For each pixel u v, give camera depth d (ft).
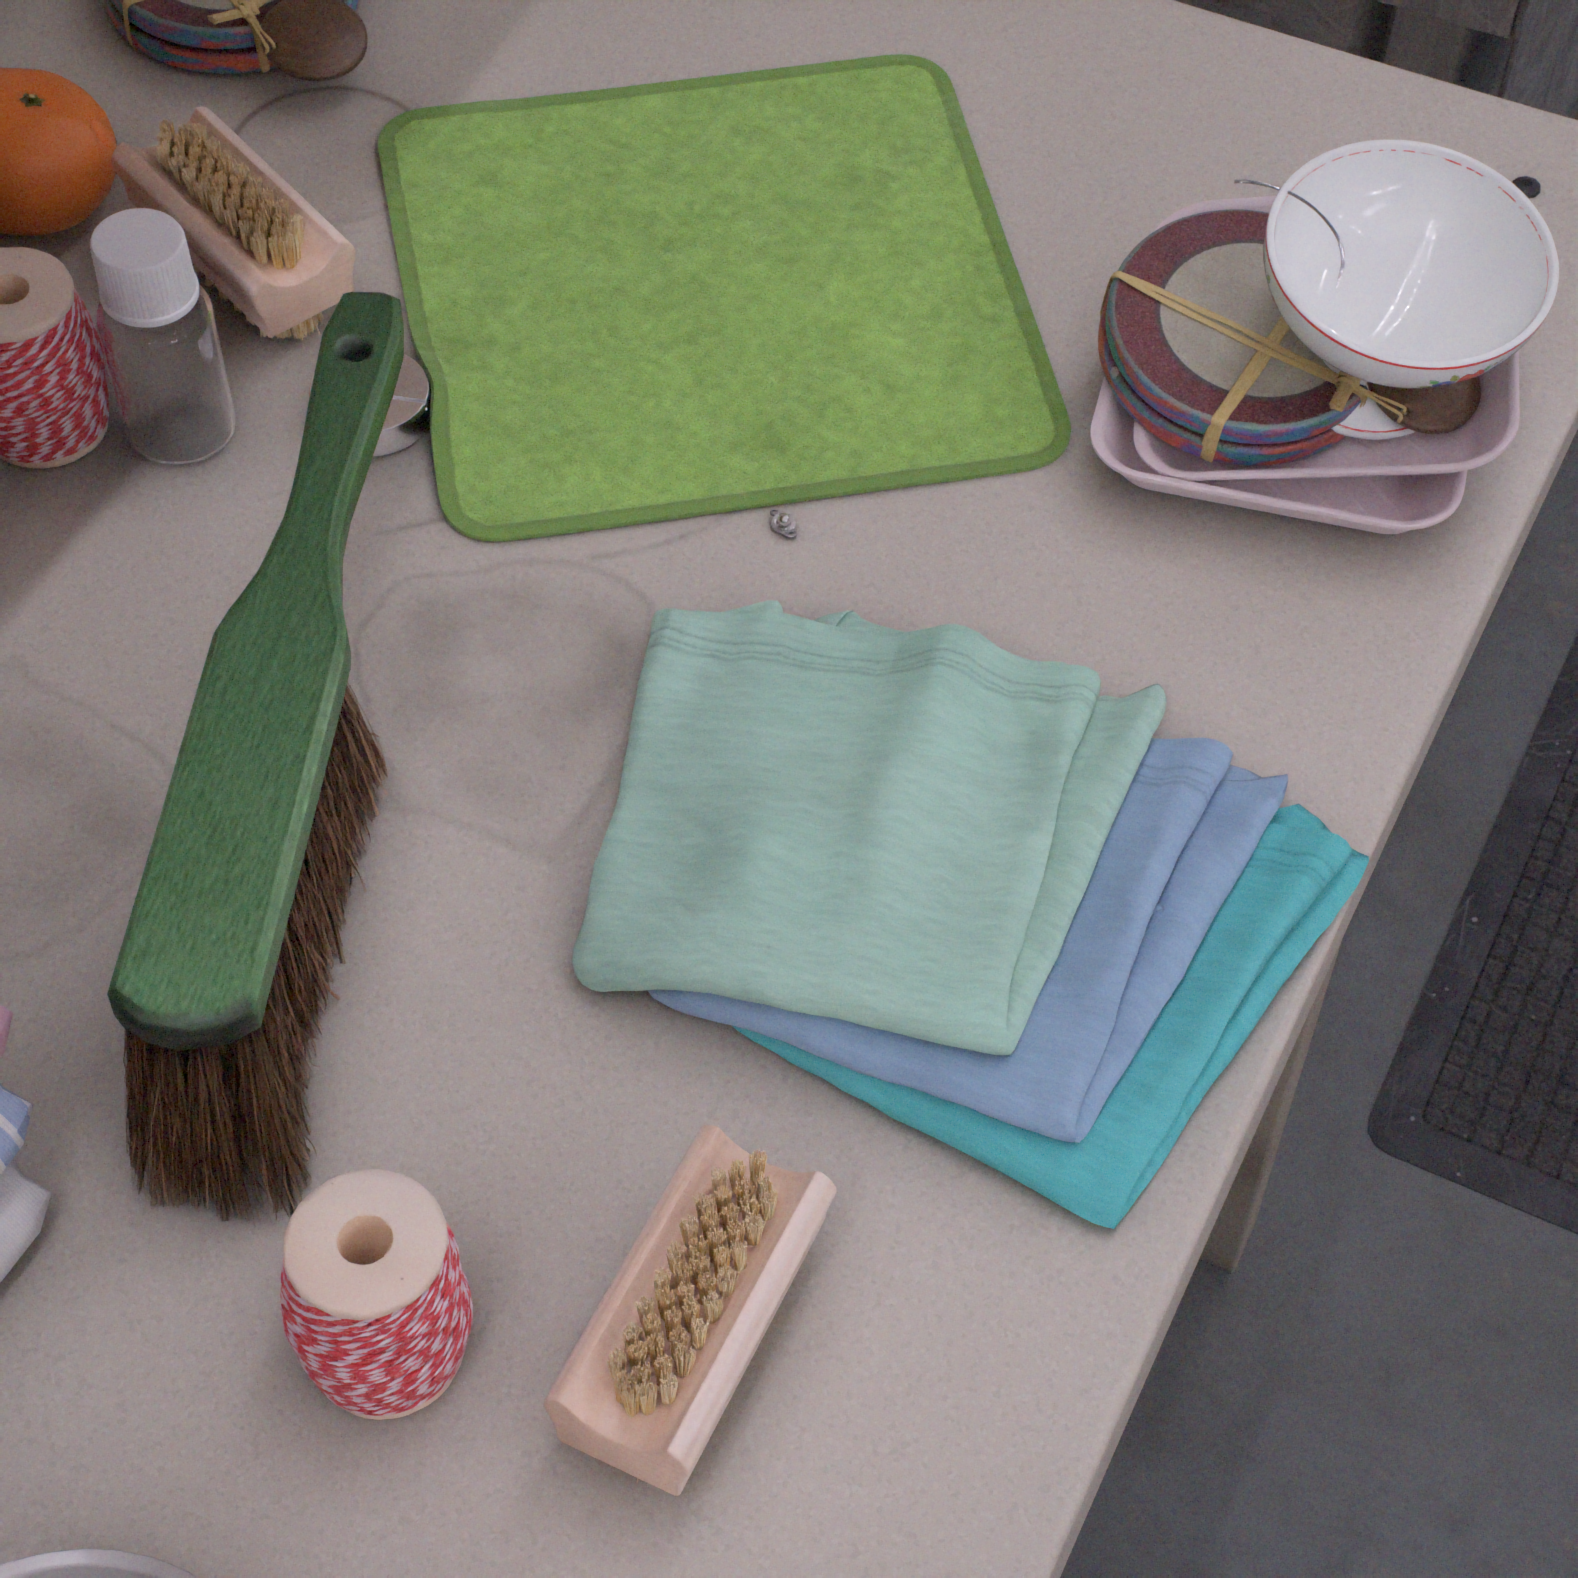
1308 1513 5.621
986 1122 2.774
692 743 3.039
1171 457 3.341
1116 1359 2.671
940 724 2.979
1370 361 3.088
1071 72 3.803
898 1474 2.599
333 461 3.007
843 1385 2.650
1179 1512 5.617
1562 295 3.551
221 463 3.353
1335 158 3.228
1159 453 3.318
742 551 3.281
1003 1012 2.761
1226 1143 2.813
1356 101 3.771
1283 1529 5.601
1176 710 3.145
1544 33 4.422
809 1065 2.833
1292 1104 6.179
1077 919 2.884
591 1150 2.797
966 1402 2.642
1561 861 6.560
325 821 2.865
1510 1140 6.113
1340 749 3.115
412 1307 2.475
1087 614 3.229
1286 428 3.235
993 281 3.550
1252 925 2.896
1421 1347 5.839
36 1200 2.690
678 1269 2.556
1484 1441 5.720
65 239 3.578
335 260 3.395
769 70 3.788
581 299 3.518
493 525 3.288
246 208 3.402
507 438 3.373
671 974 2.825
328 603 2.887
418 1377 2.555
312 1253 2.484
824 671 3.083
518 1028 2.882
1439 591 3.256
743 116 3.732
